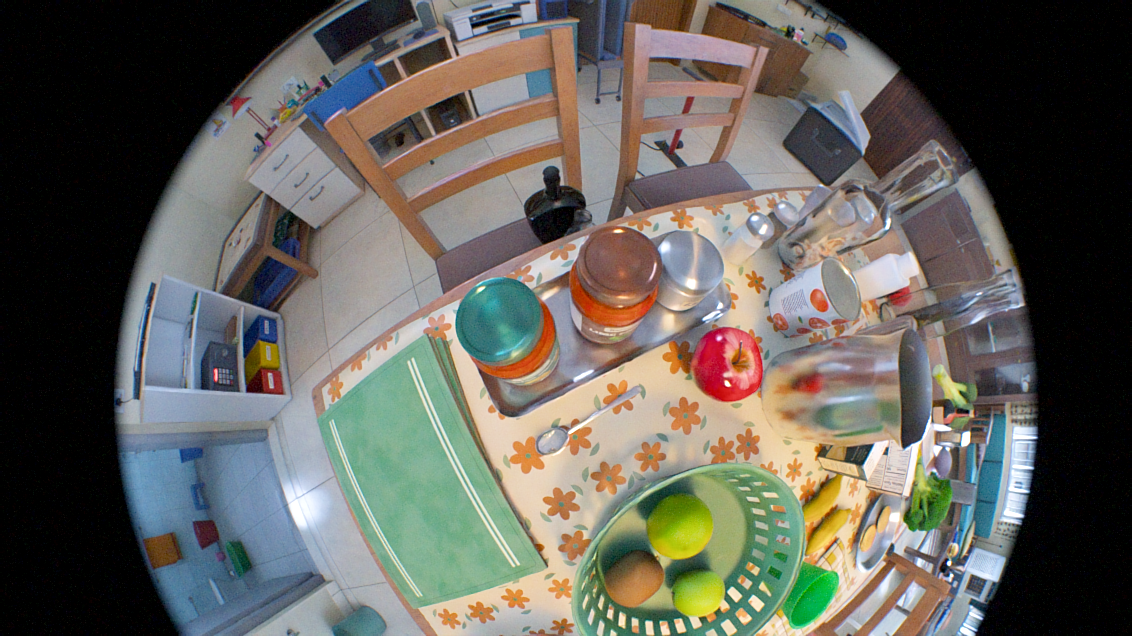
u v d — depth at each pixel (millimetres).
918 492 251
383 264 1079
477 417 301
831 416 186
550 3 379
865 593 415
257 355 914
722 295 298
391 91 190
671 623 268
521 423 301
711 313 300
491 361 179
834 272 199
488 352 180
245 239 586
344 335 1067
